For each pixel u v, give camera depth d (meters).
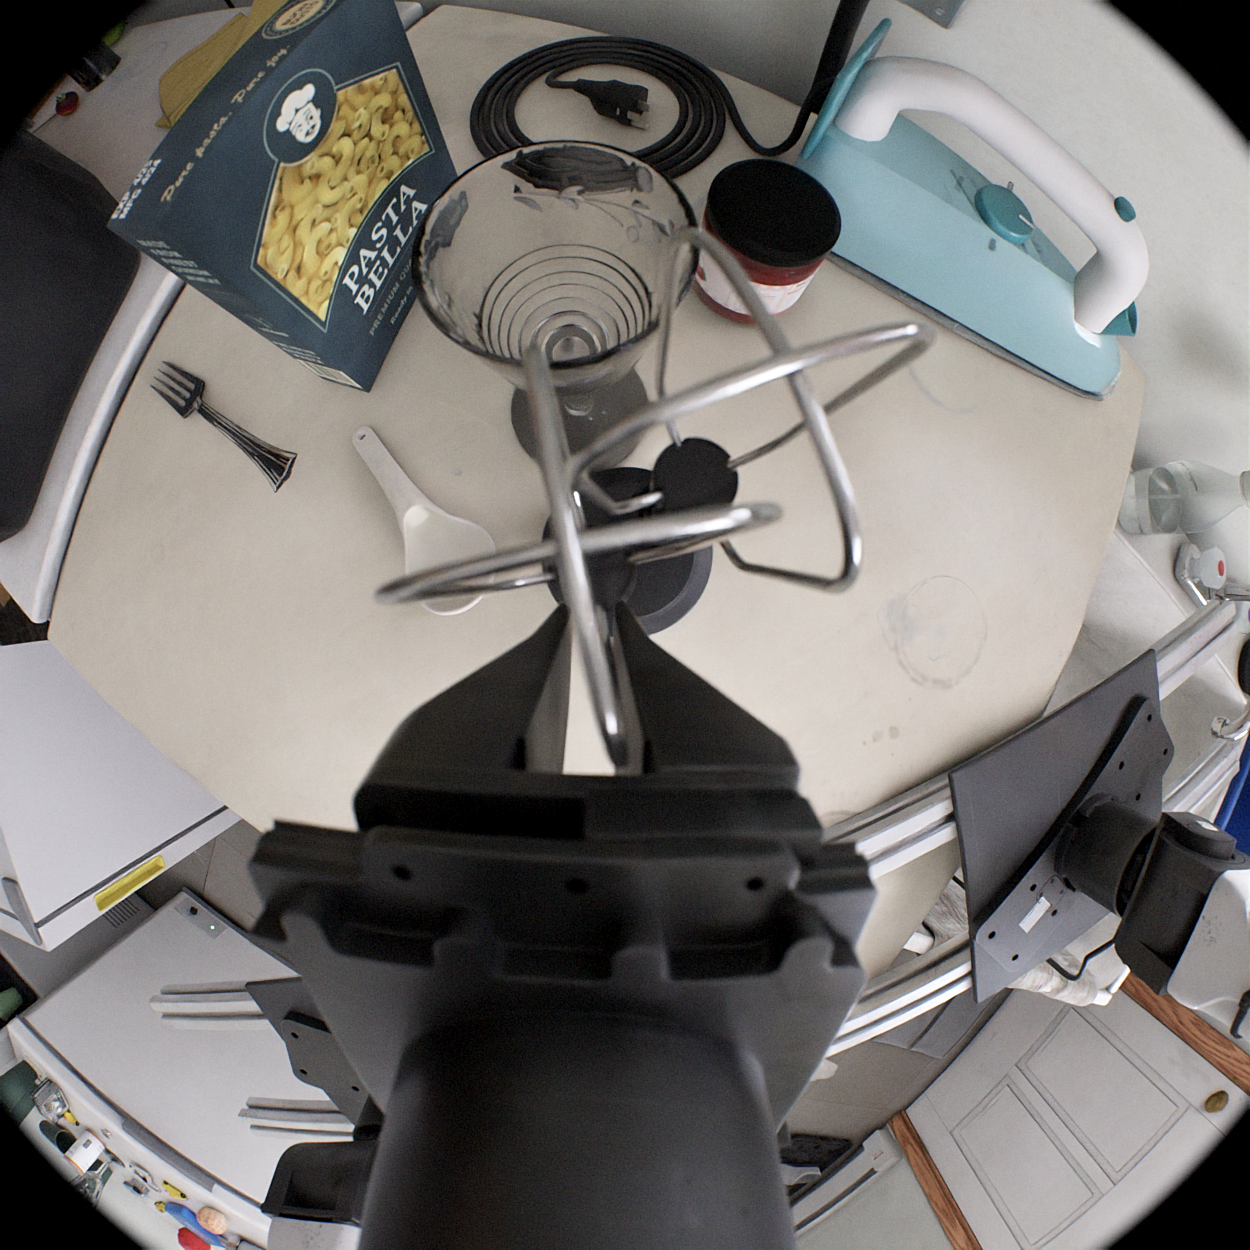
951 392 0.303
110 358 0.281
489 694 0.094
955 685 0.315
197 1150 0.577
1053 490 0.309
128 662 0.297
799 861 0.066
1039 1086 1.038
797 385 0.057
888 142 0.219
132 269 0.266
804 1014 0.062
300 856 0.062
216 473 0.292
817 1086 1.408
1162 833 0.196
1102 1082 0.846
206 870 1.299
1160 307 0.269
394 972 0.057
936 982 0.298
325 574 0.299
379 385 0.293
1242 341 0.220
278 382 0.290
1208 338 0.250
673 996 0.059
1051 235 0.295
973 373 0.302
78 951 0.916
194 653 0.299
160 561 0.294
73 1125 0.475
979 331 0.289
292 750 0.305
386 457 0.285
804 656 0.310
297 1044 0.271
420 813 0.069
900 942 0.326
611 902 0.060
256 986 0.278
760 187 0.214
